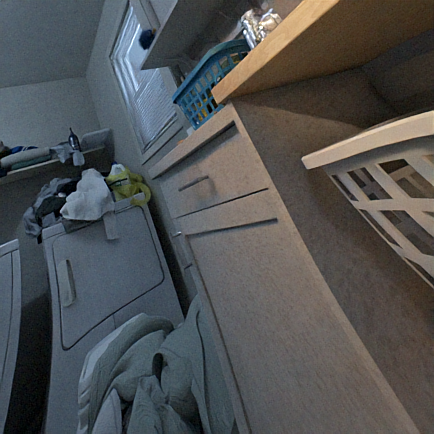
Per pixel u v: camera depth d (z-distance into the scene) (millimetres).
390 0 389
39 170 2612
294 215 451
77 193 2005
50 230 1762
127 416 1188
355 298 421
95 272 1735
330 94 641
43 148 2593
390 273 462
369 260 459
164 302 1785
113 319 1665
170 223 1947
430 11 505
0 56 2577
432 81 632
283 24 394
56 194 2228
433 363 424
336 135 579
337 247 450
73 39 2745
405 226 445
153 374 1143
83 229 1828
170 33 1226
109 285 1728
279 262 620
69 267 1721
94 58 2985
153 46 1269
